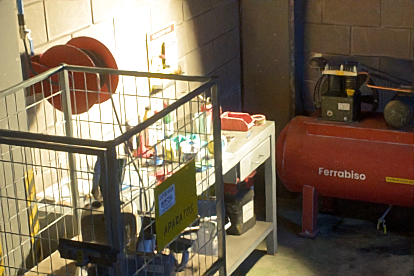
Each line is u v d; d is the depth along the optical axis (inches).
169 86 226.59
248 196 227.39
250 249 222.31
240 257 217.25
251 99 264.91
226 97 257.53
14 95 158.68
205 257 148.16
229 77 258.08
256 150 218.69
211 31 244.74
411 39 249.71
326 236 246.16
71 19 186.55
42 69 173.82
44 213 173.18
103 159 119.04
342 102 236.25
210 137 205.32
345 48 257.71
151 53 216.08
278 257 235.91
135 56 210.75
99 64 175.20
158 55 219.18
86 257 124.15
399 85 239.71
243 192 226.83
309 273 227.41
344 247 239.79
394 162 230.42
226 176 212.58
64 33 184.87
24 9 172.84
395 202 235.81
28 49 175.28
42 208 174.09
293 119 246.08
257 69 261.24
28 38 169.43
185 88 234.70
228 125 222.08
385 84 243.11
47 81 170.77
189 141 210.41
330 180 238.31
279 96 261.06
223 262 153.93
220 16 248.71
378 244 240.72
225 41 253.18
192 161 139.03
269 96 262.32
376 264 230.56
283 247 241.06
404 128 231.78
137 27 210.03
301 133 241.53
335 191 240.41
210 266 151.34
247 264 233.01
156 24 217.77
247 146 213.53
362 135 234.78
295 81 259.68
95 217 150.28
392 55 253.03
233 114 225.20
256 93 263.68
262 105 264.08
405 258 233.02
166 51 220.36
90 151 119.49
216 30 247.38
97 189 151.87
